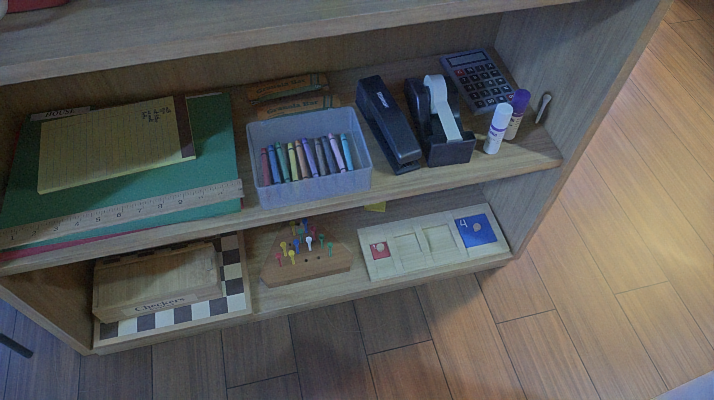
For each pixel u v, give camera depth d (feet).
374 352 2.944
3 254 1.933
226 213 2.053
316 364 2.900
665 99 4.219
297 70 2.563
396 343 2.977
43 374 2.844
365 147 2.313
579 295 3.167
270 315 3.021
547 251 3.351
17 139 2.279
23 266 1.956
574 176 3.724
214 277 2.710
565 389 2.830
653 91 4.275
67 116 2.340
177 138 2.232
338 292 2.881
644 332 3.029
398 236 3.071
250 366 2.888
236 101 2.478
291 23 1.360
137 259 2.754
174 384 2.824
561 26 2.118
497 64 2.662
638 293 3.179
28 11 1.384
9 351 2.917
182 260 2.768
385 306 3.112
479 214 3.170
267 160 2.261
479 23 2.598
